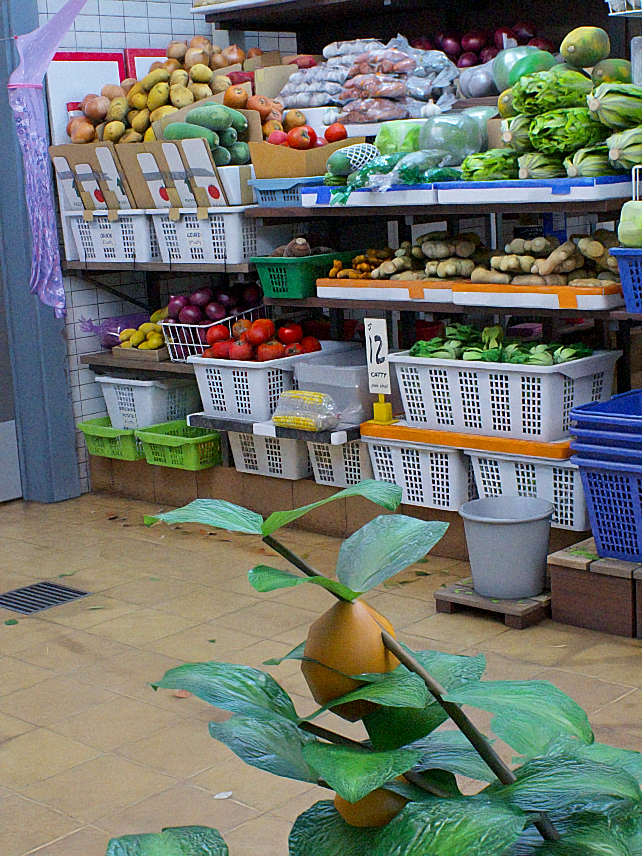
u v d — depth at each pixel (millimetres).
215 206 3942
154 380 4365
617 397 3174
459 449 3473
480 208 3345
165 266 4152
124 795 2392
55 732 2677
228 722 399
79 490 4597
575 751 372
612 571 3004
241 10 4572
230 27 4702
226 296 4161
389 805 349
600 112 3143
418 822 323
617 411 3161
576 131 3171
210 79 4134
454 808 327
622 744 2484
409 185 3428
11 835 2270
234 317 4185
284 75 4317
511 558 3138
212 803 2344
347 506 3889
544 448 3271
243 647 3088
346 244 5240
